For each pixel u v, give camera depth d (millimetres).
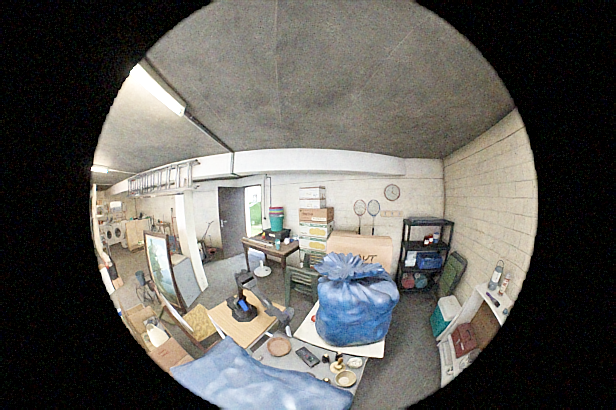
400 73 373
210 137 961
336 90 610
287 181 2834
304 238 2237
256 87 534
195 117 616
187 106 466
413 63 272
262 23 144
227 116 749
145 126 342
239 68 361
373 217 2085
